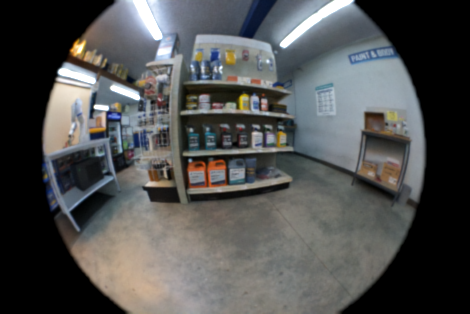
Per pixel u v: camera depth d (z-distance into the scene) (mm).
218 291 231
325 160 1970
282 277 283
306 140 2579
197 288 231
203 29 1112
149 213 735
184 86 899
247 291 232
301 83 2362
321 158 2092
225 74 1191
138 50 1050
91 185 482
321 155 2091
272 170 1328
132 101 4040
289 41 1242
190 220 767
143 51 1168
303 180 1425
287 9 485
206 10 642
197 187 1008
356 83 846
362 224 350
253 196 1150
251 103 1017
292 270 310
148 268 250
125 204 730
